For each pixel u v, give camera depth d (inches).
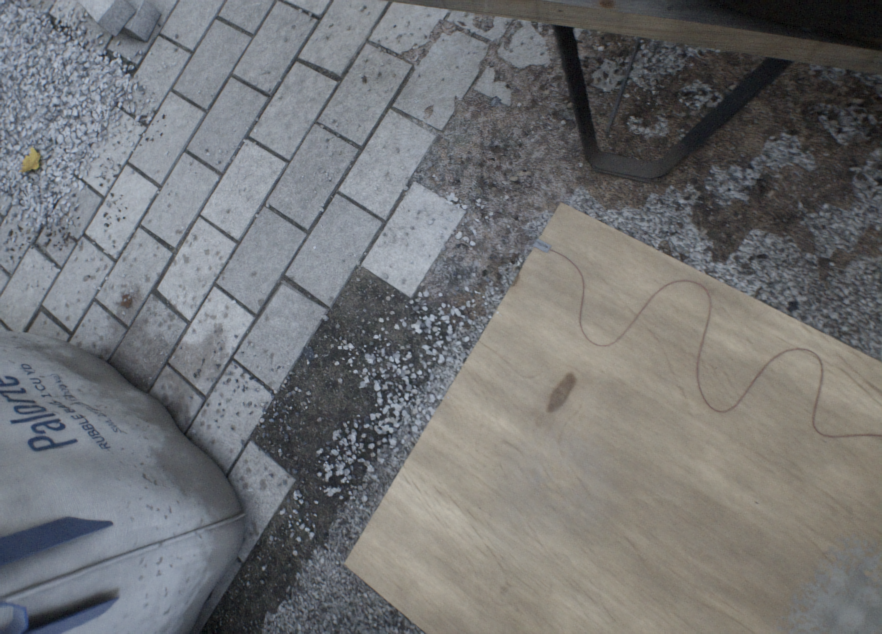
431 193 45.29
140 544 34.52
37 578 27.84
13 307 57.45
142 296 52.60
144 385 51.00
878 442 33.83
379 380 44.15
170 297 51.67
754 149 38.42
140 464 38.30
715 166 39.09
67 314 55.10
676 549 36.26
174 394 49.87
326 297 46.68
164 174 53.90
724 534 35.58
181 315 51.10
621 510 37.57
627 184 40.66
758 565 34.78
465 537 40.35
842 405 34.67
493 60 45.24
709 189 38.99
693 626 35.34
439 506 41.22
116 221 54.96
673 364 37.93
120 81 57.52
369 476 43.42
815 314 35.98
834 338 35.44
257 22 53.25
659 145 40.40
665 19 25.91
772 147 38.14
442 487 41.36
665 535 36.57
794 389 35.58
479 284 43.11
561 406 39.70
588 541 37.90
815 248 36.49
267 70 52.03
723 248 38.16
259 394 47.37
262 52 52.53
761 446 35.67
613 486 37.94
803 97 37.94
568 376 39.86
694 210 39.06
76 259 55.76
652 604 36.20
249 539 45.75
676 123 40.20
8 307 57.67
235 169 51.48
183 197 52.87
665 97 40.68
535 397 40.32
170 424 46.74
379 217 46.54
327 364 46.01
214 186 52.05
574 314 40.35
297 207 48.85
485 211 43.70
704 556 35.73
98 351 53.31
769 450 35.51
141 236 53.76
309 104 50.12
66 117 58.71
